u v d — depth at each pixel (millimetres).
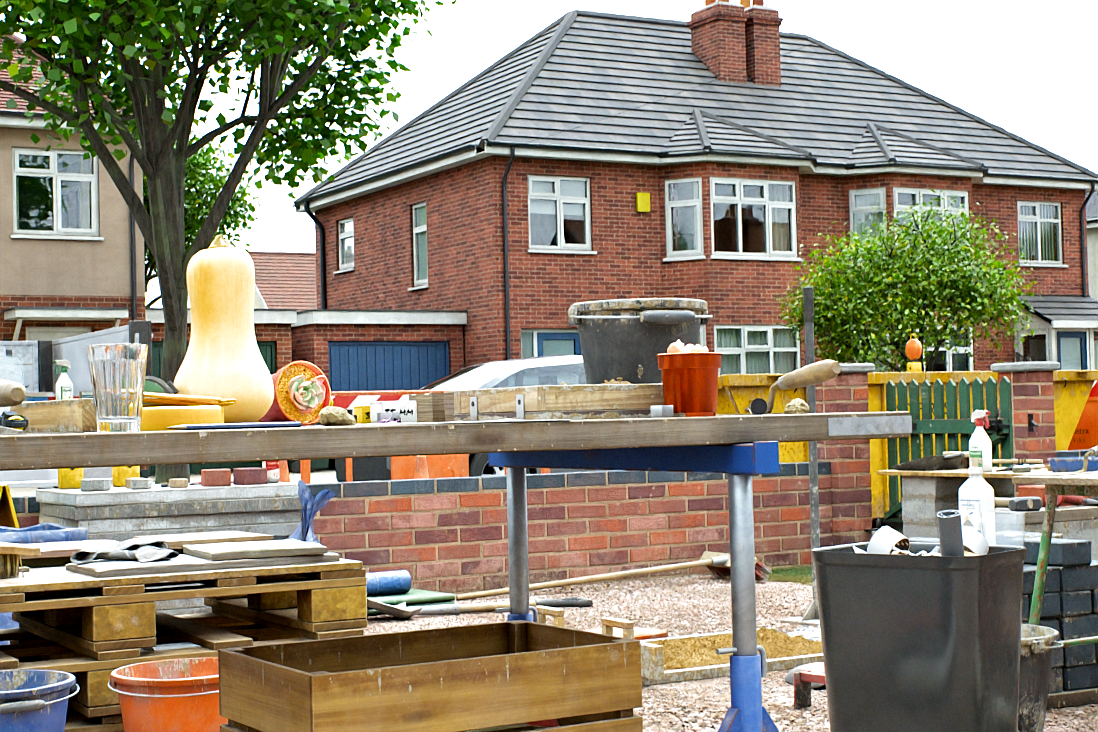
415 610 6828
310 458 2024
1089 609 4573
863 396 8912
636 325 2789
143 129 15640
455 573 7797
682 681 5111
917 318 27434
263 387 2254
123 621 3930
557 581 7721
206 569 4083
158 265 16226
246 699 2357
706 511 8481
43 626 4289
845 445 8848
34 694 3507
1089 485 4017
